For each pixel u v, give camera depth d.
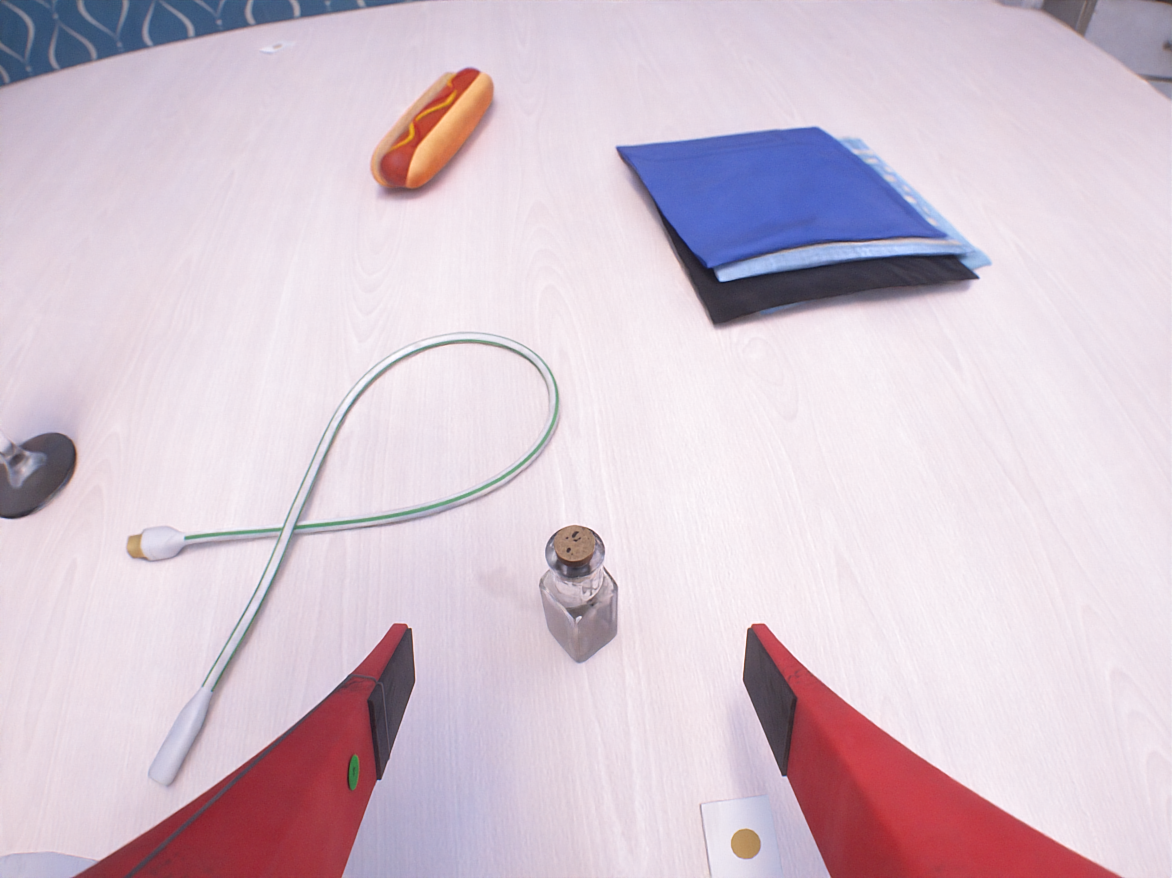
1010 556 0.258
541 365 0.320
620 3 0.658
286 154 0.468
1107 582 0.248
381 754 0.128
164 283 0.376
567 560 0.190
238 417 0.308
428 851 0.195
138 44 0.649
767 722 0.144
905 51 0.590
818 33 0.610
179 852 0.076
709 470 0.288
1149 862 0.180
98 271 0.388
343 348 0.336
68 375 0.329
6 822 0.188
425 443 0.298
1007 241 0.394
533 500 0.279
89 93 0.588
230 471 0.289
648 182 0.392
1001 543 0.262
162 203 0.435
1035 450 0.292
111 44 0.641
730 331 0.341
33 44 0.615
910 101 0.517
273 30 0.653
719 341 0.336
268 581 0.248
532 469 0.289
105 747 0.210
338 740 0.109
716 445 0.296
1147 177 0.459
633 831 0.200
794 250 0.354
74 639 0.236
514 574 0.258
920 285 0.365
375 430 0.303
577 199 0.417
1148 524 0.265
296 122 0.501
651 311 0.350
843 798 0.103
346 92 0.532
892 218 0.379
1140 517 0.267
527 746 0.217
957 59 0.585
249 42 0.634
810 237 0.352
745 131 0.474
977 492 0.278
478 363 0.328
